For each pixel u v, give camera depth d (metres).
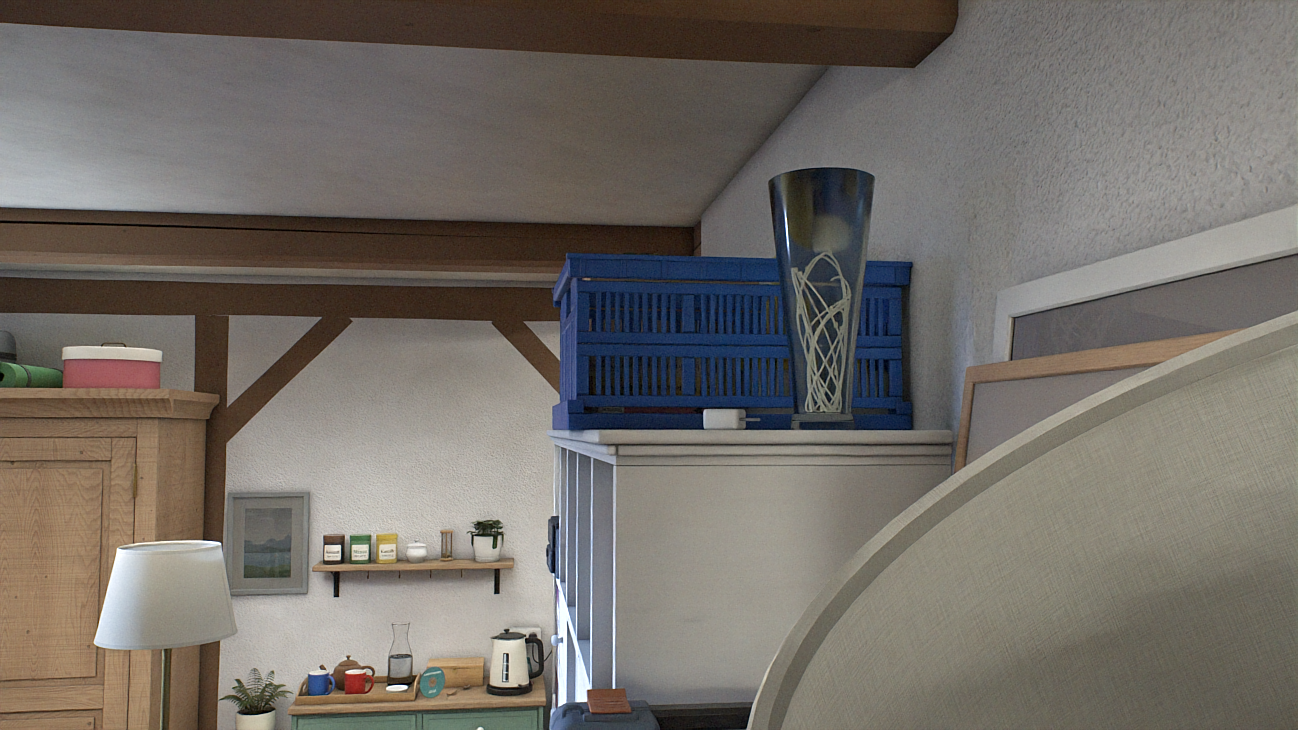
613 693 1.063
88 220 3.080
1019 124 1.155
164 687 2.685
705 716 1.043
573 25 1.309
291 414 4.359
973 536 0.352
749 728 0.252
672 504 1.162
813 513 1.182
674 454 1.160
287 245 3.145
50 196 2.908
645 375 1.402
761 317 1.430
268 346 4.360
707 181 2.701
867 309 1.568
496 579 4.398
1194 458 0.361
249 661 4.291
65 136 2.314
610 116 2.145
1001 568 0.359
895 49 1.389
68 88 1.990
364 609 4.358
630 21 1.295
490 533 4.303
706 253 3.035
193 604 2.607
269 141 2.341
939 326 1.365
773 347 1.430
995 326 1.141
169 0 1.243
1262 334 0.338
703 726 1.043
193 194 2.871
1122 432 0.358
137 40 1.743
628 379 1.398
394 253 3.184
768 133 2.266
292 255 3.146
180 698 4.012
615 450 1.151
